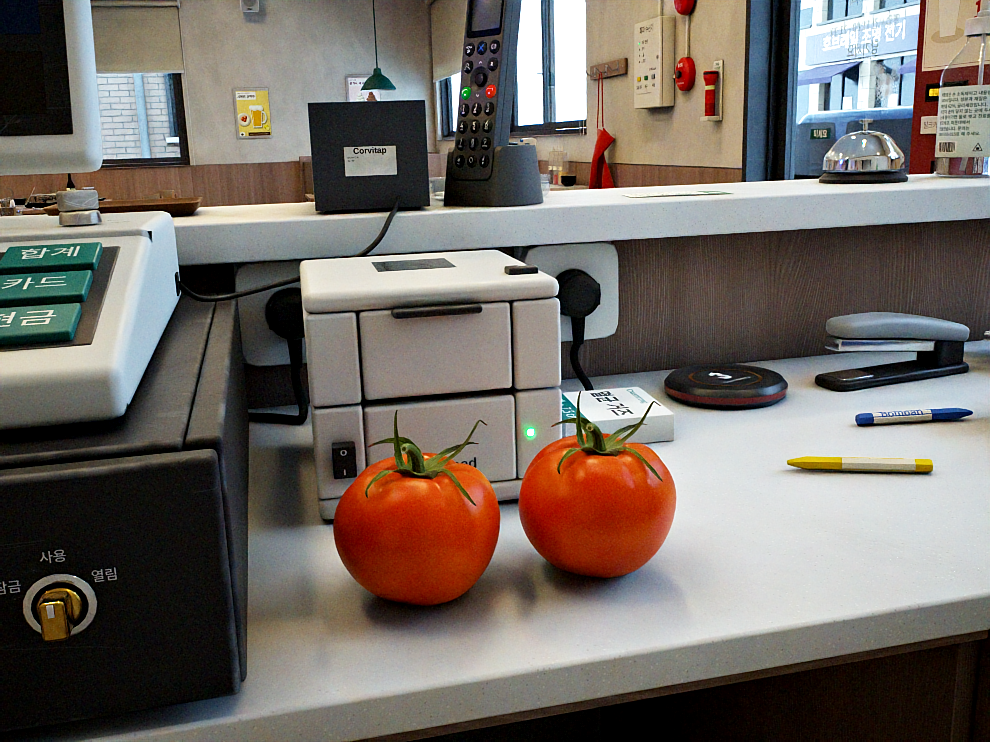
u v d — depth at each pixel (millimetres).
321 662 403
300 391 761
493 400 552
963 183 881
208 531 348
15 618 338
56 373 358
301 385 767
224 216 766
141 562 345
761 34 3380
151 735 359
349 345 527
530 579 473
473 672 392
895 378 809
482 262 624
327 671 396
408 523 413
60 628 328
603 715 877
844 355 920
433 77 9112
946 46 1842
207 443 357
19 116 533
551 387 563
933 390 788
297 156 8984
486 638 418
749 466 623
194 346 522
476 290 535
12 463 341
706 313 888
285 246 714
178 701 360
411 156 748
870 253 917
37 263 444
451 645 413
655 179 4279
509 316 543
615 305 826
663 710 913
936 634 441
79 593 340
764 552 495
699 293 882
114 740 356
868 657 461
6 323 383
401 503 417
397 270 597
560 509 440
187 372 461
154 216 581
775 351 915
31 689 345
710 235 872
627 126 4542
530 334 547
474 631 425
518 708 395
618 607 442
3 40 534
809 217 815
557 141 5598
